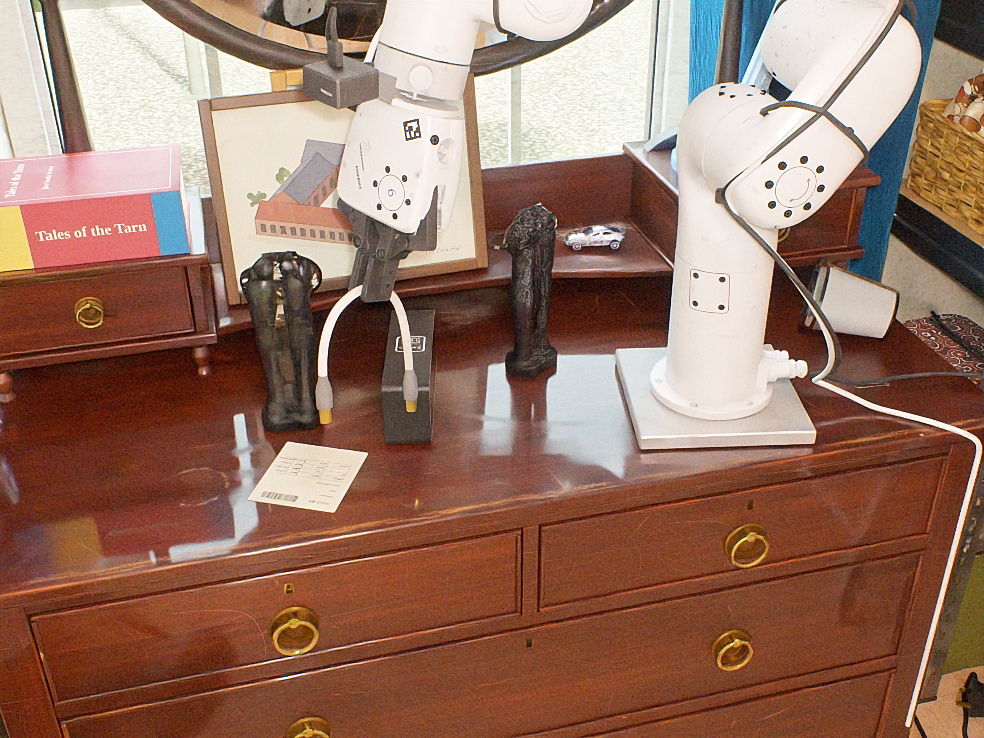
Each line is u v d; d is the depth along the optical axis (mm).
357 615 1075
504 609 1121
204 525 1018
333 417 1167
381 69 895
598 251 1369
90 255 1129
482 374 1238
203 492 1060
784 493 1142
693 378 1129
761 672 1274
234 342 1302
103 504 1045
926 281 1916
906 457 1162
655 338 1304
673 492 1090
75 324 1163
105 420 1165
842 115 920
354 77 841
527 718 1210
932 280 1919
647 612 1176
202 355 1219
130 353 1186
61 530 1013
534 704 1202
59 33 1152
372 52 912
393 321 1197
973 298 1963
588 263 1341
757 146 933
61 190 1118
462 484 1068
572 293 1402
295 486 1066
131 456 1110
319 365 969
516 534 1071
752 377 1135
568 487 1063
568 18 870
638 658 1208
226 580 1014
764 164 934
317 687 1108
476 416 1167
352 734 1153
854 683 1328
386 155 919
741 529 1148
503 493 1055
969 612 1835
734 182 944
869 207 1642
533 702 1200
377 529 1012
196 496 1055
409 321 1197
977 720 1819
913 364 1250
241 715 1100
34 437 1140
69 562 976
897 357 1263
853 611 1262
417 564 1062
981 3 1465
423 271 1303
